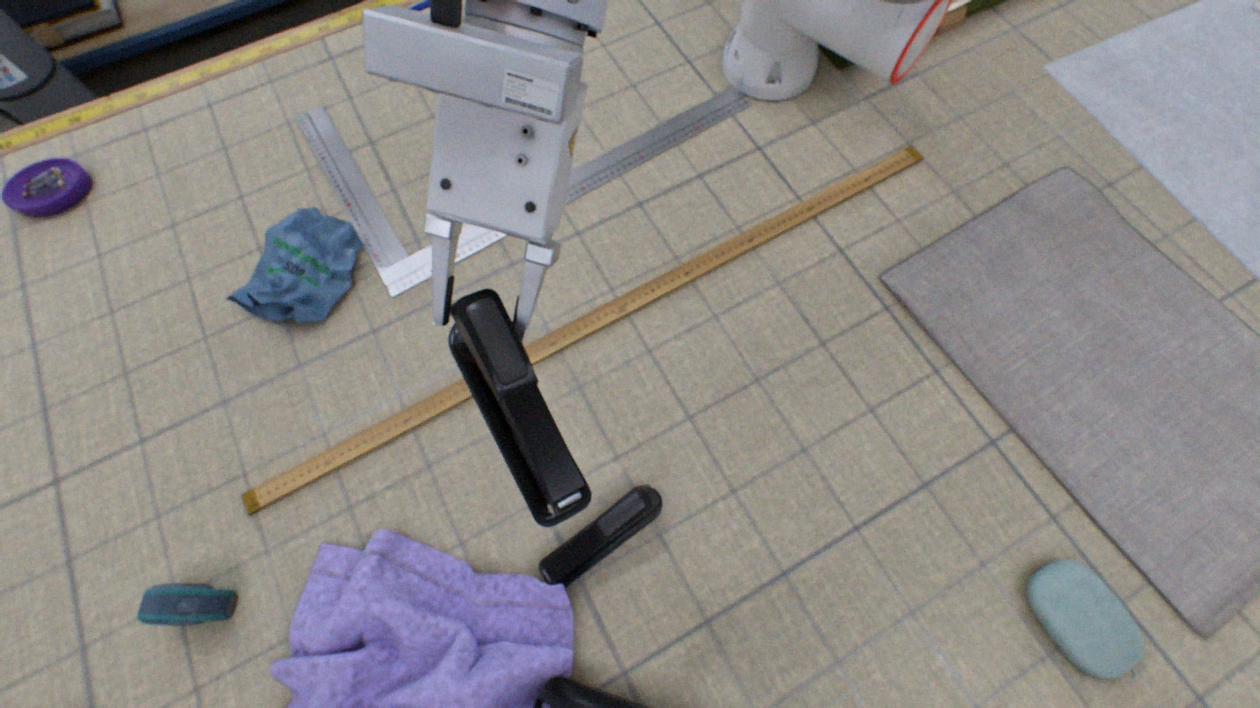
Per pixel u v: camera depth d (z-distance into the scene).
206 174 0.870
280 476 0.690
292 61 0.954
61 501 0.690
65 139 0.899
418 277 0.794
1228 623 0.620
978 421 0.707
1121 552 0.648
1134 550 0.643
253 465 0.702
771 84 0.879
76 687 0.617
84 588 0.653
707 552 0.656
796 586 0.641
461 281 0.793
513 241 0.815
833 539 0.659
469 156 0.317
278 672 0.581
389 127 0.897
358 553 0.655
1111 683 0.601
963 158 0.856
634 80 0.924
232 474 0.699
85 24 1.979
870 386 0.726
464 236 0.817
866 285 0.779
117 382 0.746
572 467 0.348
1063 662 0.609
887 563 0.648
